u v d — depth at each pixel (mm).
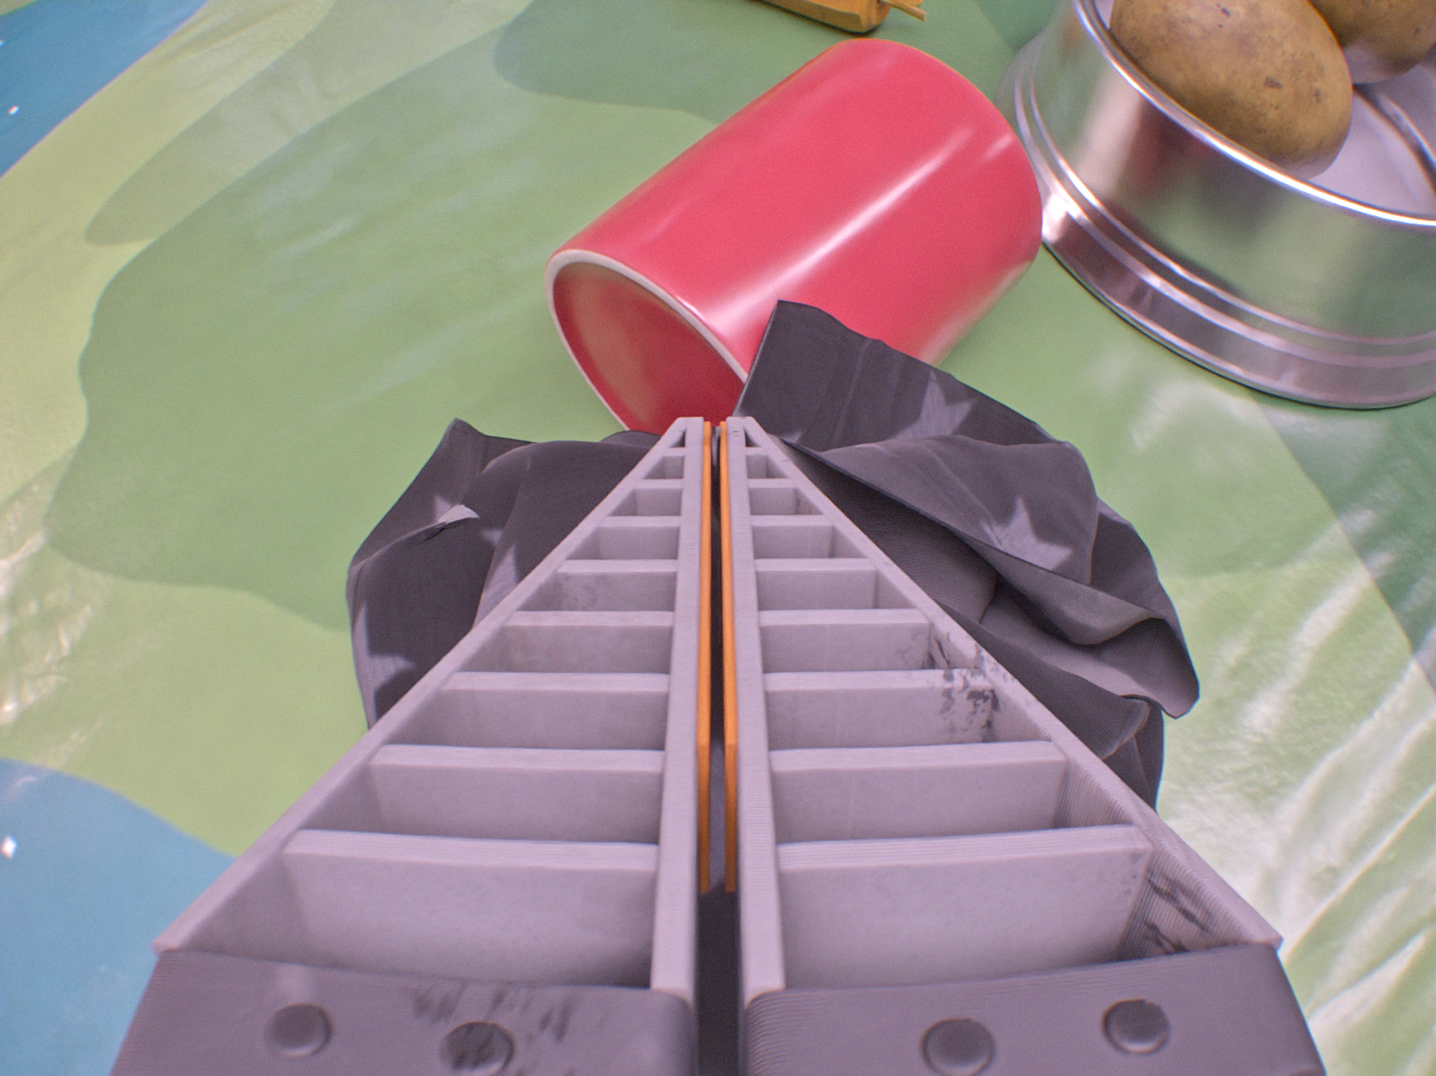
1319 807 221
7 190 373
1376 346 257
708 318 201
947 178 223
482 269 316
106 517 286
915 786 88
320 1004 62
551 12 380
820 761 87
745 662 101
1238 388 278
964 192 225
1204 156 241
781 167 215
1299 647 241
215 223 341
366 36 386
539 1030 61
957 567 216
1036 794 88
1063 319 292
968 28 359
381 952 82
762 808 82
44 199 364
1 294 340
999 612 232
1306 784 224
